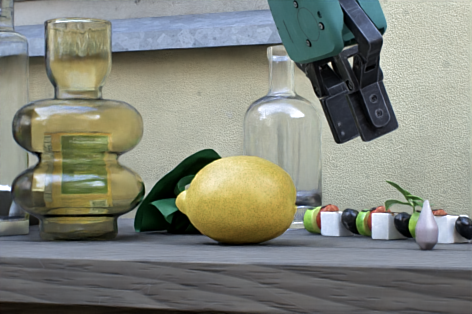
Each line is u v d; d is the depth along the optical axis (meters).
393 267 0.656
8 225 0.991
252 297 0.688
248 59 1.341
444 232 0.850
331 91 0.843
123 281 0.723
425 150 1.257
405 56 1.268
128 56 1.404
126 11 1.463
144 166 1.392
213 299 0.698
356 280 0.663
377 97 0.795
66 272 0.739
